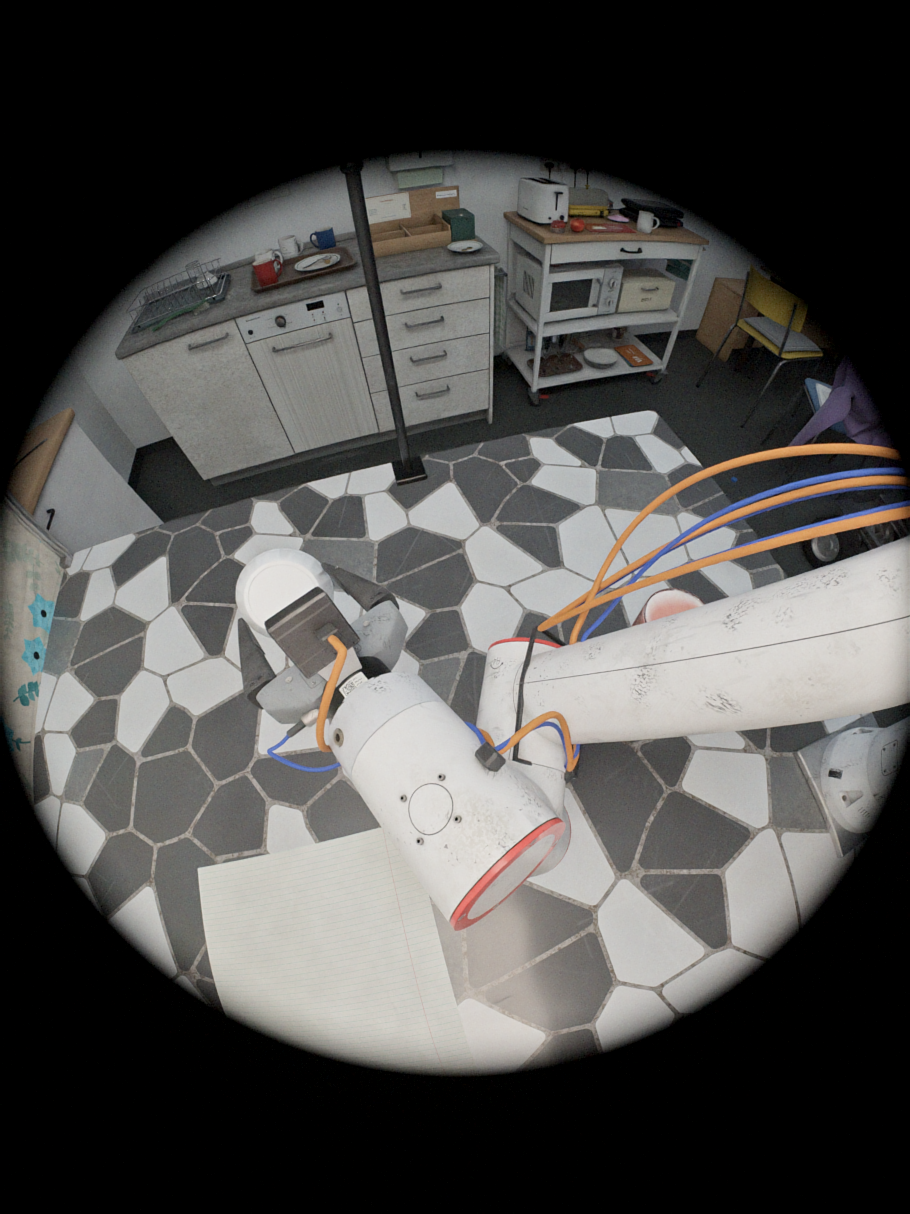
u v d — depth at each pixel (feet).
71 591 2.290
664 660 0.726
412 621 2.061
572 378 7.172
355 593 1.203
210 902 1.477
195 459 6.164
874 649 0.469
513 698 1.034
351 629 0.855
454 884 0.588
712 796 1.588
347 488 2.543
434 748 0.728
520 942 1.387
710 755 1.669
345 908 1.467
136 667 2.011
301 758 1.759
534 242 5.332
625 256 5.363
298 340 5.154
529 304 6.409
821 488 0.635
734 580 2.080
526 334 7.392
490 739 0.787
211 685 1.945
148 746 1.805
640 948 1.343
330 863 1.549
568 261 5.300
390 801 0.700
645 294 6.277
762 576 2.083
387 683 0.855
